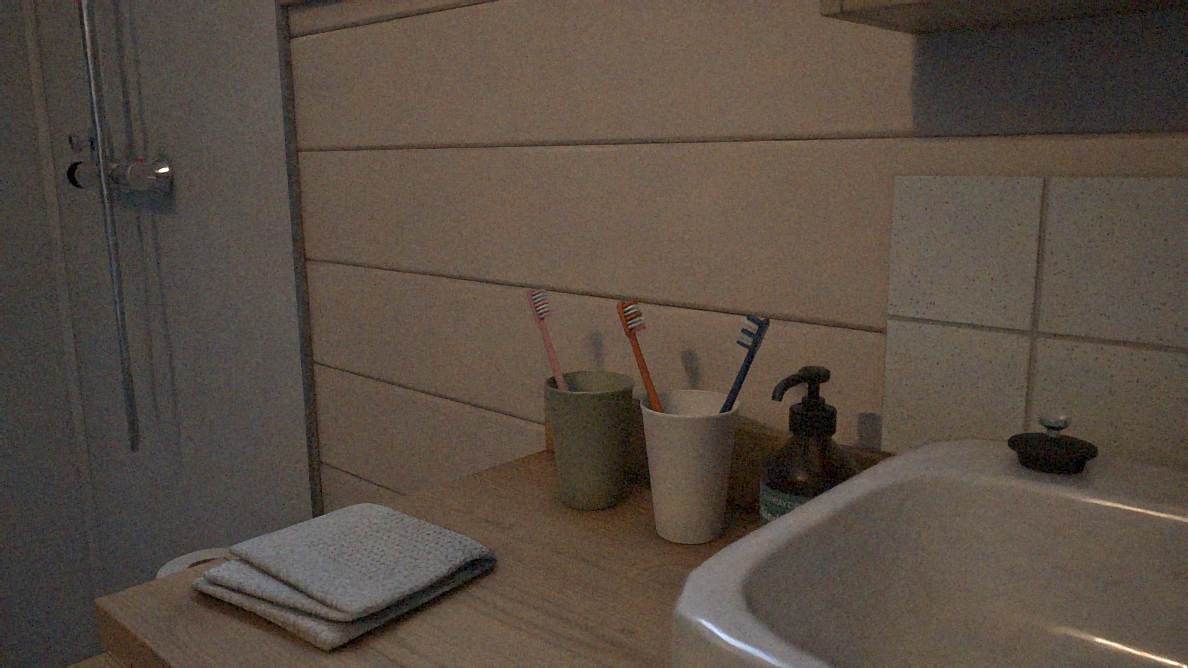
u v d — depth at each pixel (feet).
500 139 3.049
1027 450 1.727
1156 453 1.833
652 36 2.563
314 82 3.753
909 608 1.681
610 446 2.477
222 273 4.504
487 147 3.120
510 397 3.205
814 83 2.252
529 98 2.928
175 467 5.266
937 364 2.114
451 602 2.008
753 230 2.429
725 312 2.551
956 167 2.044
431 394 3.547
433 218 3.350
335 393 3.999
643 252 2.697
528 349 3.103
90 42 4.441
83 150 5.517
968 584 1.715
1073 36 1.852
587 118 2.774
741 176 2.428
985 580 1.707
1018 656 1.621
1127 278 1.823
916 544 1.714
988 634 1.670
